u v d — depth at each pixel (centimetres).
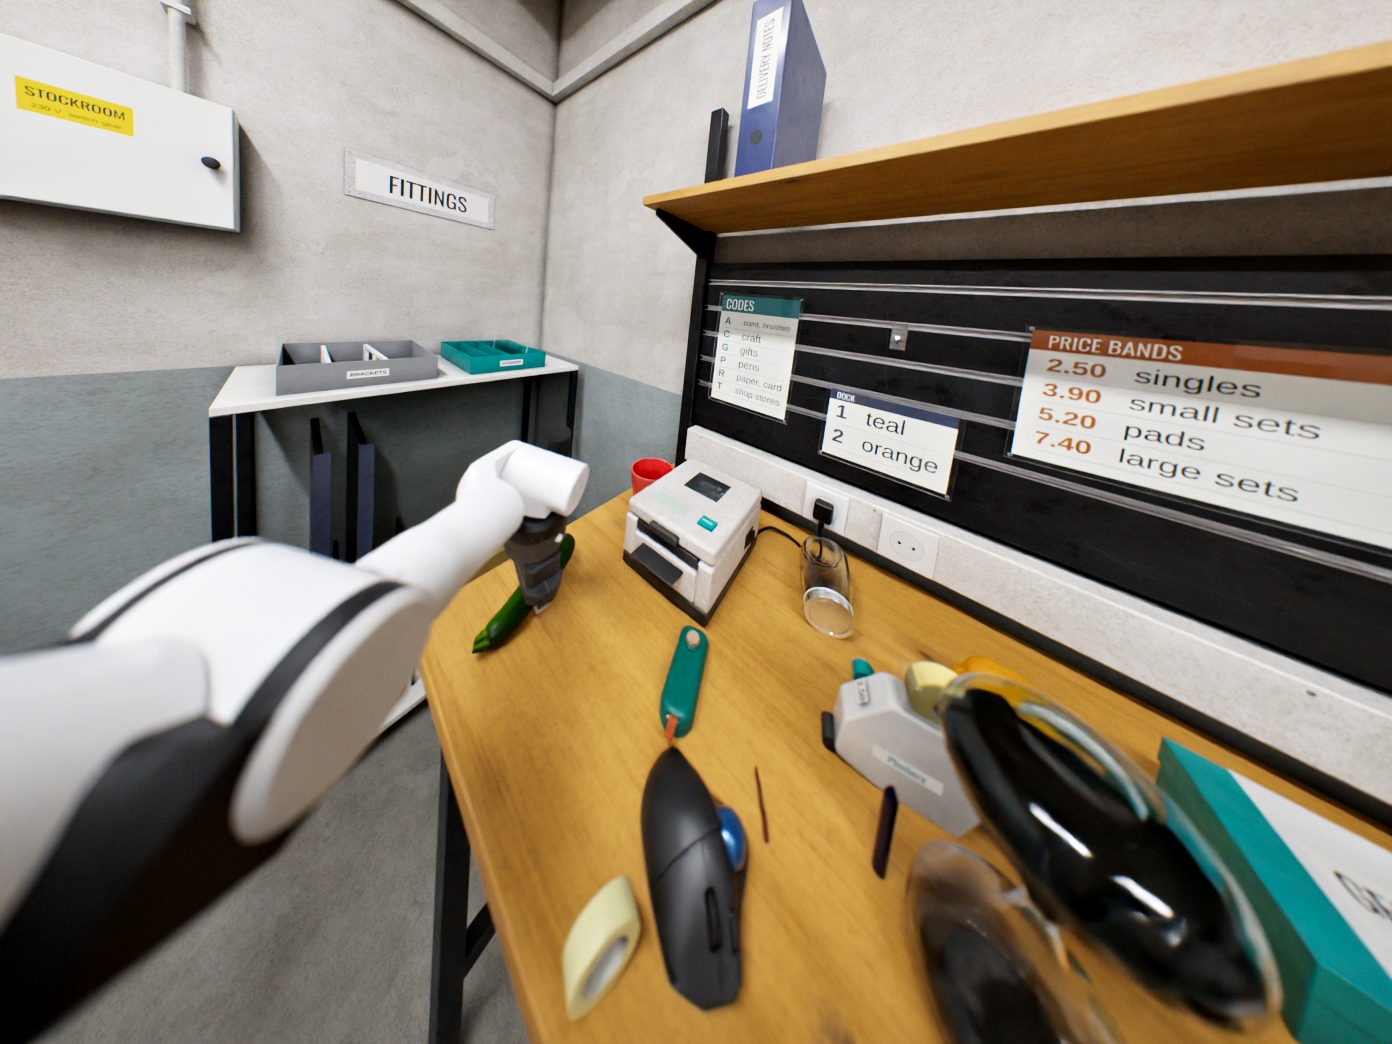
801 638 47.7
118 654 11.6
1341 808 34.9
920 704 31.6
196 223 72.0
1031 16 51.5
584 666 41.3
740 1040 21.0
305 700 12.3
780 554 64.1
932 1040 21.5
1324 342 34.6
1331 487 34.4
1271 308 36.5
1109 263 43.8
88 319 69.0
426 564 22.3
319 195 93.1
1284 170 34.1
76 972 8.2
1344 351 34.0
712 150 84.1
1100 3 47.1
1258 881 25.4
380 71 99.9
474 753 32.7
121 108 63.7
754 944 24.2
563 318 142.5
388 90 101.9
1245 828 28.0
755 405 77.7
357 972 60.1
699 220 75.8
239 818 11.0
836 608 47.3
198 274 78.9
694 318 87.9
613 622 47.3
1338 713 32.9
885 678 34.7
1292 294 35.8
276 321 89.7
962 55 56.9
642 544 54.0
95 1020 54.4
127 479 74.9
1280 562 36.2
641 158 110.1
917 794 31.3
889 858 28.7
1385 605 32.7
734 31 86.6
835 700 40.3
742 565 58.9
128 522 75.7
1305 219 37.5
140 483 76.3
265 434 90.7
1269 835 27.7
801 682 41.9
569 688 38.9
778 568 60.5
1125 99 28.4
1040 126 31.6
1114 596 43.1
